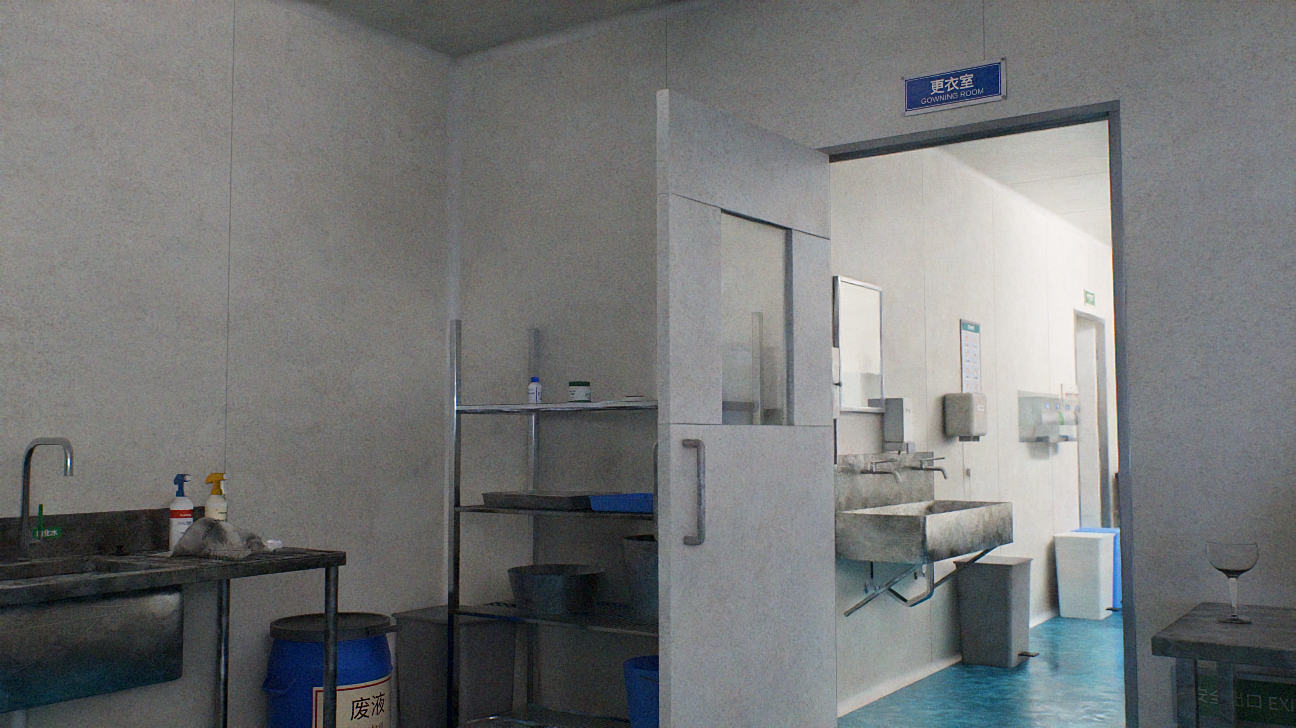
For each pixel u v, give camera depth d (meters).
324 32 4.170
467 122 4.665
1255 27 3.030
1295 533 2.918
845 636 5.031
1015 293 7.270
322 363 4.104
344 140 4.228
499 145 4.558
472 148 4.642
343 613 3.944
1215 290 3.052
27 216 3.261
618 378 4.164
